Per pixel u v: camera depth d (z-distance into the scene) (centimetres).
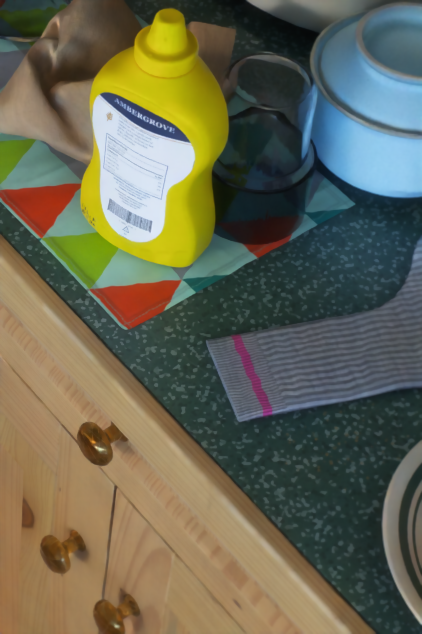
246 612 110.8
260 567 97.2
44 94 115.0
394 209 115.4
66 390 121.0
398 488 96.2
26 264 110.1
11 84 116.7
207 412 102.1
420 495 96.5
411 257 112.2
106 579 129.8
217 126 101.5
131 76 100.5
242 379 103.5
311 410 102.6
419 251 110.9
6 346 126.6
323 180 116.9
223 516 98.4
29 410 128.3
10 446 136.0
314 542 95.8
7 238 111.8
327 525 96.7
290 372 104.0
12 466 137.1
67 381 121.2
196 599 116.9
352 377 104.0
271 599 108.6
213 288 109.4
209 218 108.3
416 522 95.4
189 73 100.2
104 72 102.7
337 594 93.5
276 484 98.6
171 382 103.6
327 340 106.0
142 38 100.1
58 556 128.7
